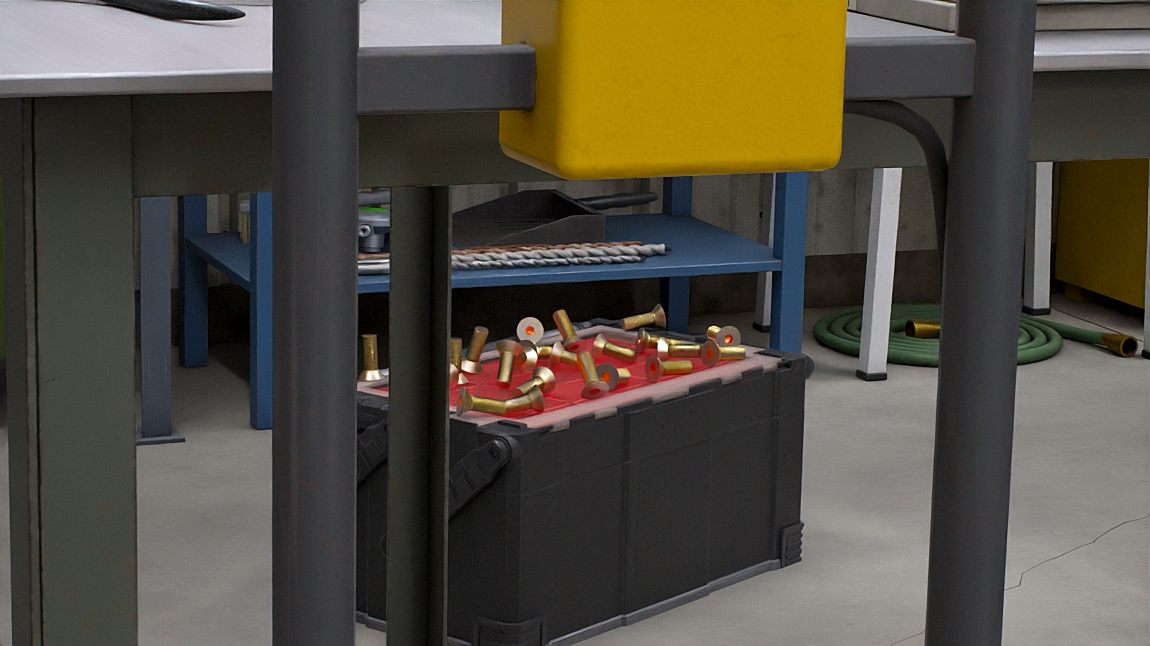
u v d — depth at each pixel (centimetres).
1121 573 318.2
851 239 466.2
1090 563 321.9
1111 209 462.9
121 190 99.8
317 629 88.2
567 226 405.5
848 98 92.3
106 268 100.1
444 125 104.4
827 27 88.8
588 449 286.5
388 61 86.0
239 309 428.8
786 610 301.8
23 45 103.5
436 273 226.1
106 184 99.5
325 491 87.3
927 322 441.4
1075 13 117.7
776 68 88.5
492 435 278.0
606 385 292.6
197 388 398.6
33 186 98.6
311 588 88.0
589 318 451.1
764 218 443.9
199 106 100.7
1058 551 326.4
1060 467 365.1
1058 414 394.5
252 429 375.6
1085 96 114.5
